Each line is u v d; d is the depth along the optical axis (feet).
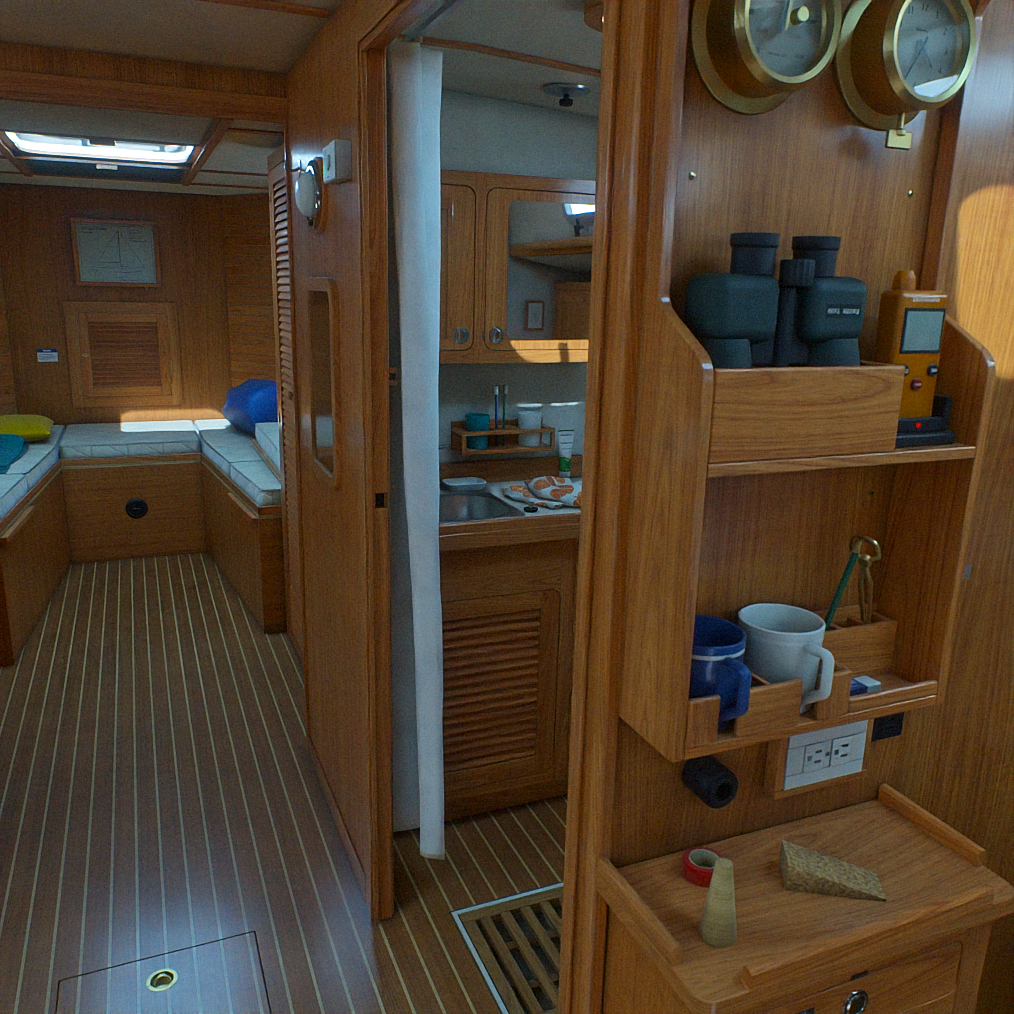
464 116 7.889
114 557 14.832
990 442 3.309
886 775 3.532
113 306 16.087
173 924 6.507
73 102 6.815
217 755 8.832
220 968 6.103
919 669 3.068
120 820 7.739
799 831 3.302
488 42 6.270
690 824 3.172
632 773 3.007
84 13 5.809
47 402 16.079
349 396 6.062
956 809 3.766
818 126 2.649
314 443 7.290
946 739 3.627
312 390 7.192
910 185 2.837
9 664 10.746
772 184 2.634
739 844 3.216
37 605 12.119
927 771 3.628
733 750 3.168
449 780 7.559
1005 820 3.925
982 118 2.925
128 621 12.220
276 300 10.641
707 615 2.933
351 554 6.385
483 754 7.645
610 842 3.029
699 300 2.467
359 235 5.377
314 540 7.764
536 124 8.164
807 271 2.456
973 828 3.846
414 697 6.618
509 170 8.168
